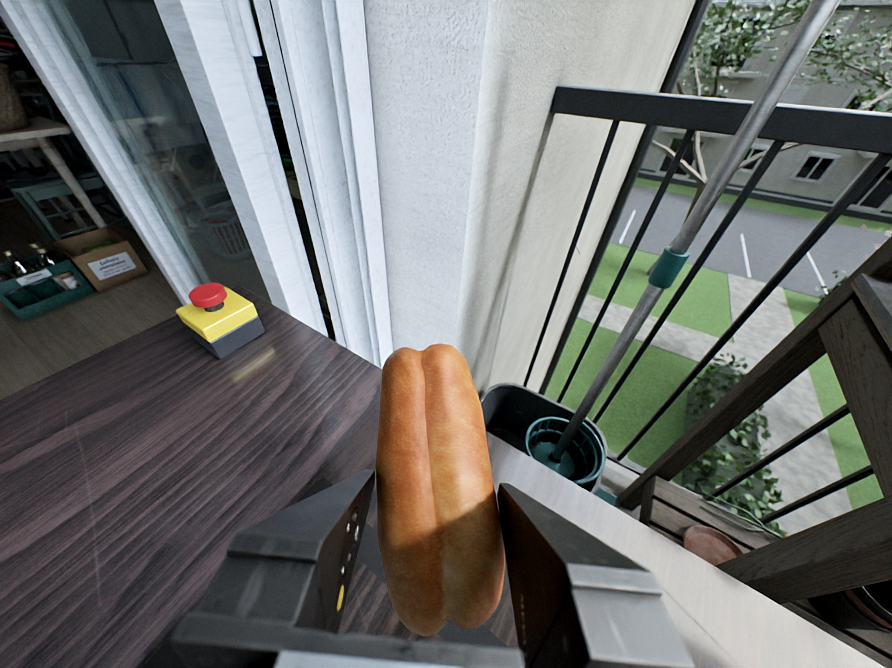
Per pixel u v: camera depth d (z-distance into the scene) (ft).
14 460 1.054
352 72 1.321
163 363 1.379
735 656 0.762
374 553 0.892
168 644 0.748
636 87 4.579
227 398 1.257
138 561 0.864
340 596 0.395
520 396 3.467
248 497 0.991
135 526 0.924
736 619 0.812
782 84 1.119
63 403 1.219
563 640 0.294
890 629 1.889
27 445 1.093
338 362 1.413
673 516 2.518
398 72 1.332
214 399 1.252
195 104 1.551
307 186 1.777
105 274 5.662
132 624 0.772
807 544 1.188
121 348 1.437
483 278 2.084
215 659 0.241
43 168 5.671
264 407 1.232
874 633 2.041
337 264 1.993
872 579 1.054
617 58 2.896
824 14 1.002
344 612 0.800
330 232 1.848
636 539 0.937
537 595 0.362
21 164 7.043
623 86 3.684
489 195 1.653
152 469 1.046
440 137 1.387
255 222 1.856
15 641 0.745
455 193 1.496
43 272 5.067
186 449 1.099
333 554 0.345
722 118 1.572
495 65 1.229
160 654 0.736
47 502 0.964
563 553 0.321
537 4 1.320
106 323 5.101
